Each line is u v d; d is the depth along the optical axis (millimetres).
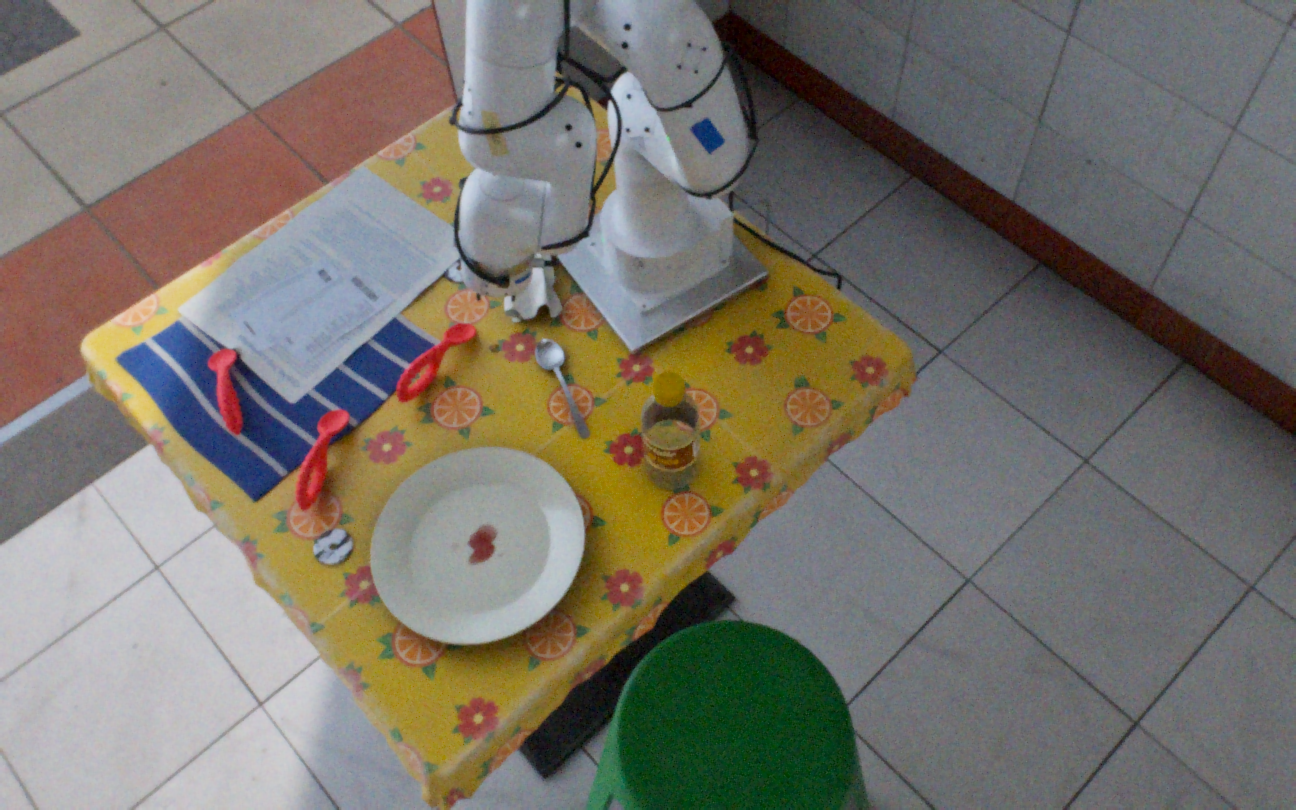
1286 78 1747
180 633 1996
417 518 1263
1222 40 1788
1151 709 1893
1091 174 2143
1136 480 2115
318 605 1220
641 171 1267
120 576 2055
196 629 1999
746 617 1988
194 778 1866
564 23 1025
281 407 1351
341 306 1425
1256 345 2097
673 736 1440
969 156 2357
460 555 1240
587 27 1035
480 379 1367
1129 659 1938
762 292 1427
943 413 2197
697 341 1390
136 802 1849
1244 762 1848
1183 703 1898
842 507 2096
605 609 1210
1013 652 1947
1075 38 1989
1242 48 1771
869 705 1904
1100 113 2044
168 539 2091
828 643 1961
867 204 2479
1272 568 2020
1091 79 2014
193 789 1857
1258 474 2117
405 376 1309
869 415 1379
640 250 1356
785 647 1494
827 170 2534
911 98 2384
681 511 1269
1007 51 2117
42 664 1973
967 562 2035
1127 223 2150
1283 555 2032
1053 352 2266
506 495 1277
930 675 1929
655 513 1268
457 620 1197
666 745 1434
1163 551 2040
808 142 2579
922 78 2325
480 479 1286
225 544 2083
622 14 998
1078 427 2175
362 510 1278
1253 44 1754
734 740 1437
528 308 1413
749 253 1445
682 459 1226
